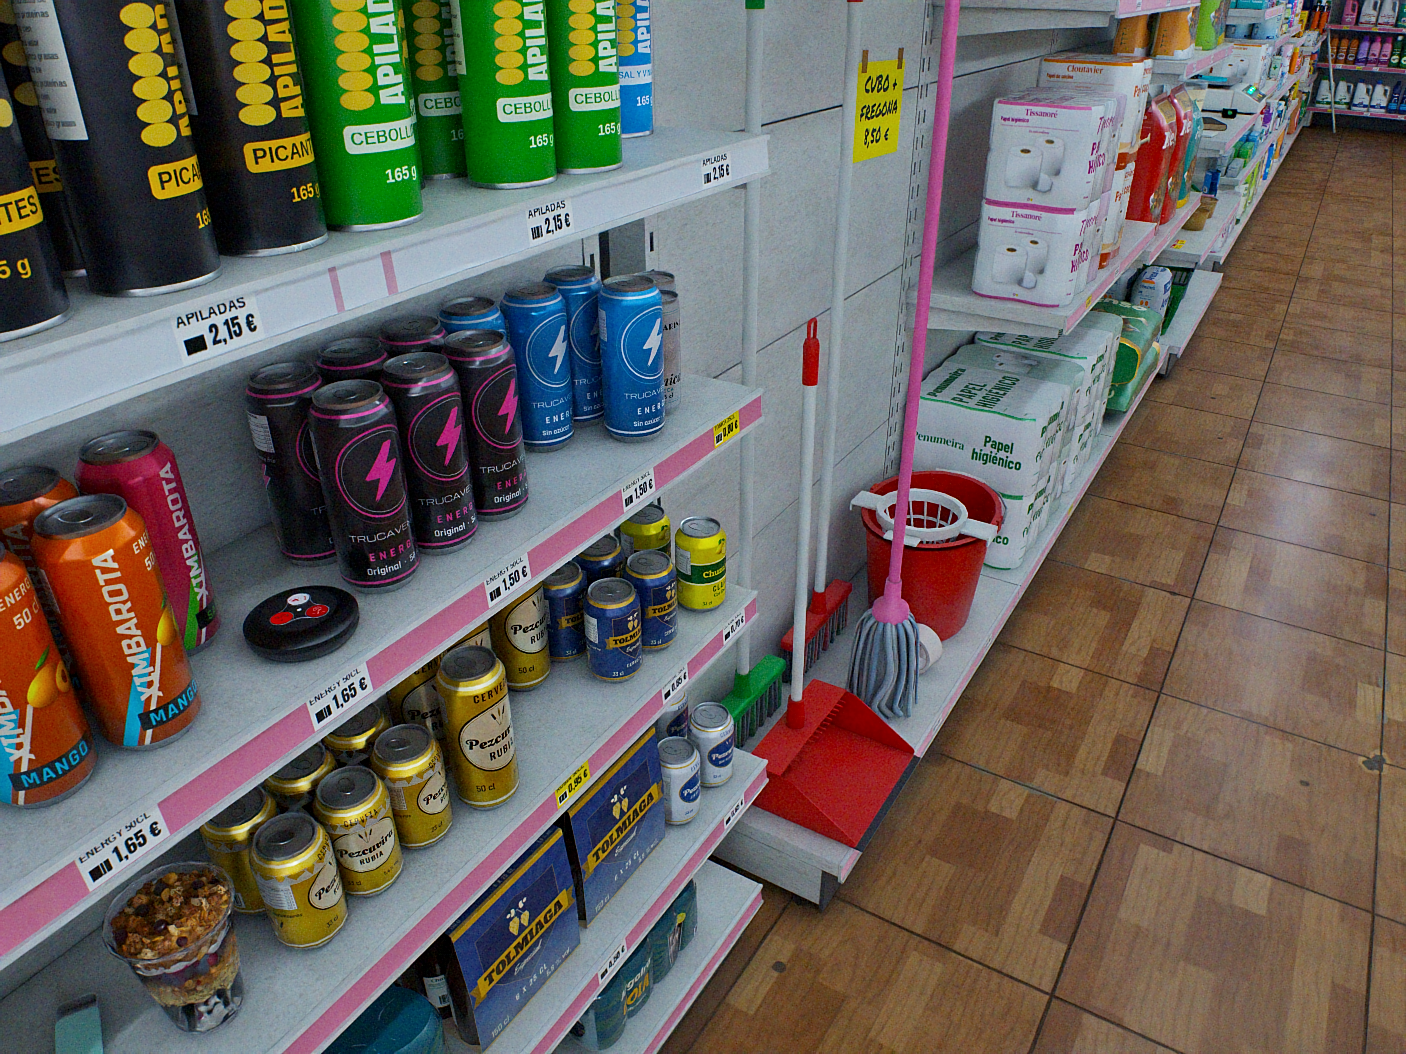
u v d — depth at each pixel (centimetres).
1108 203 218.5
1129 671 231.1
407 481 83.5
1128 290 355.9
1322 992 157.3
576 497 96.7
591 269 105.8
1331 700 220.7
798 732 179.3
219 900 75.9
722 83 138.4
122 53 51.0
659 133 107.3
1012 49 242.3
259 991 82.4
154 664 63.2
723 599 131.0
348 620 75.7
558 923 113.9
